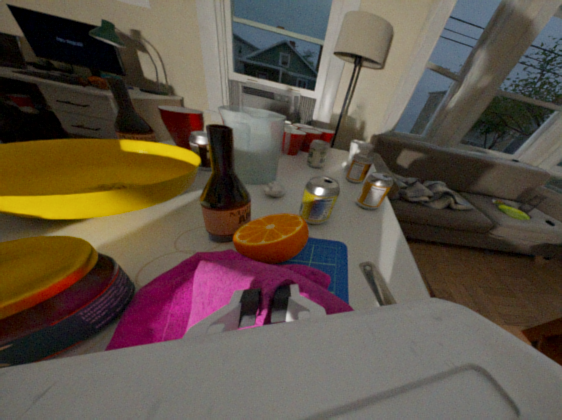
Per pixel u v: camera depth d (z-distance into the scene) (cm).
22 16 109.7
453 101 183.8
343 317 8.4
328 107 158.7
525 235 124.5
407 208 113.4
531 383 5.6
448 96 182.3
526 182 174.0
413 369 6.1
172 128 52.0
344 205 47.8
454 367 6.3
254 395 5.0
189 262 23.1
